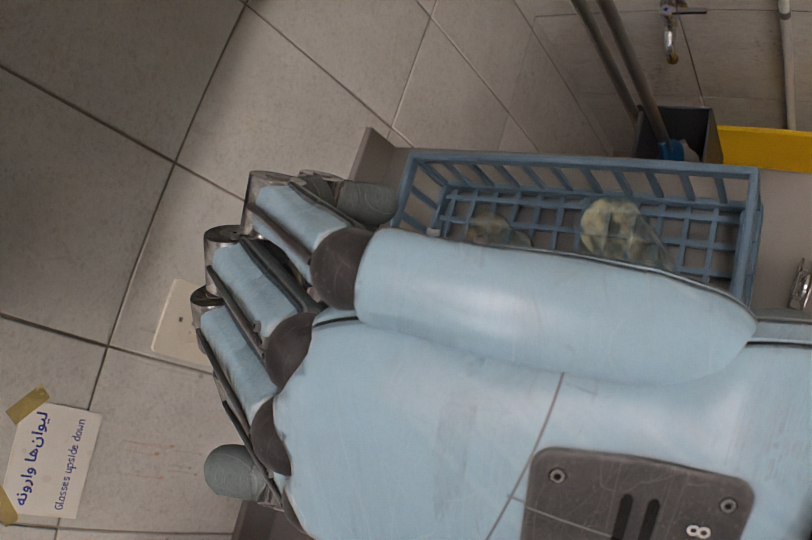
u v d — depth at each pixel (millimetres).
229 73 649
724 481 92
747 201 501
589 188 700
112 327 577
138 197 583
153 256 607
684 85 1263
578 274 106
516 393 105
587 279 105
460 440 107
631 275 106
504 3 1101
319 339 117
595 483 101
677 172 553
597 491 102
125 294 587
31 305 503
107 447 583
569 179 717
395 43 868
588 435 101
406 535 121
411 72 910
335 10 762
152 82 574
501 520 111
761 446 91
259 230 147
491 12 1068
